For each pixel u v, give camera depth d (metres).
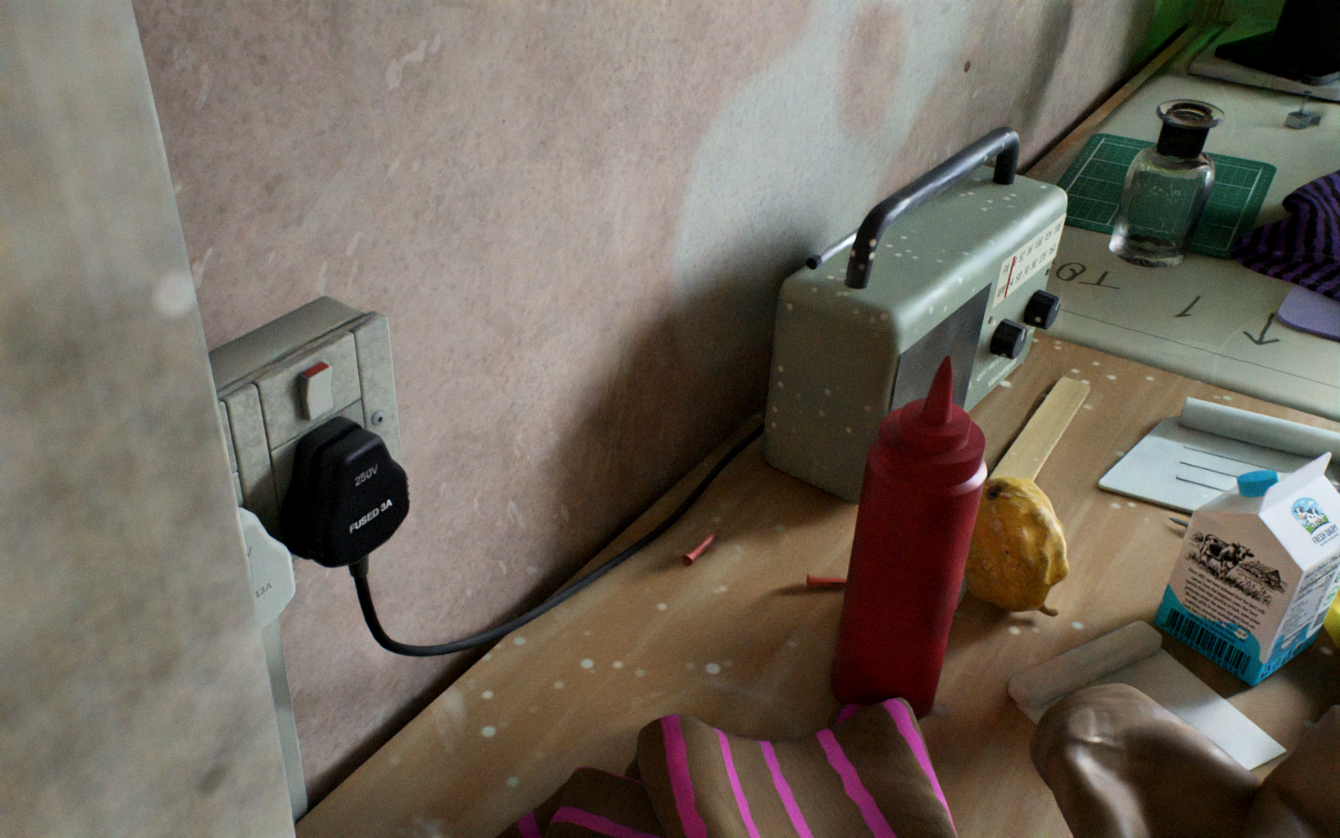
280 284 0.495
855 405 0.765
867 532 0.605
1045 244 0.881
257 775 0.289
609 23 0.619
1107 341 1.006
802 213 0.893
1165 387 0.954
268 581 0.466
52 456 0.214
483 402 0.639
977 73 1.102
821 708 0.672
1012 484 0.720
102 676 0.241
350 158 0.504
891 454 0.578
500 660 0.690
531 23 0.569
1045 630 0.731
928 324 0.760
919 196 0.767
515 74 0.571
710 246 0.791
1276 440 0.880
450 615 0.684
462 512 0.658
